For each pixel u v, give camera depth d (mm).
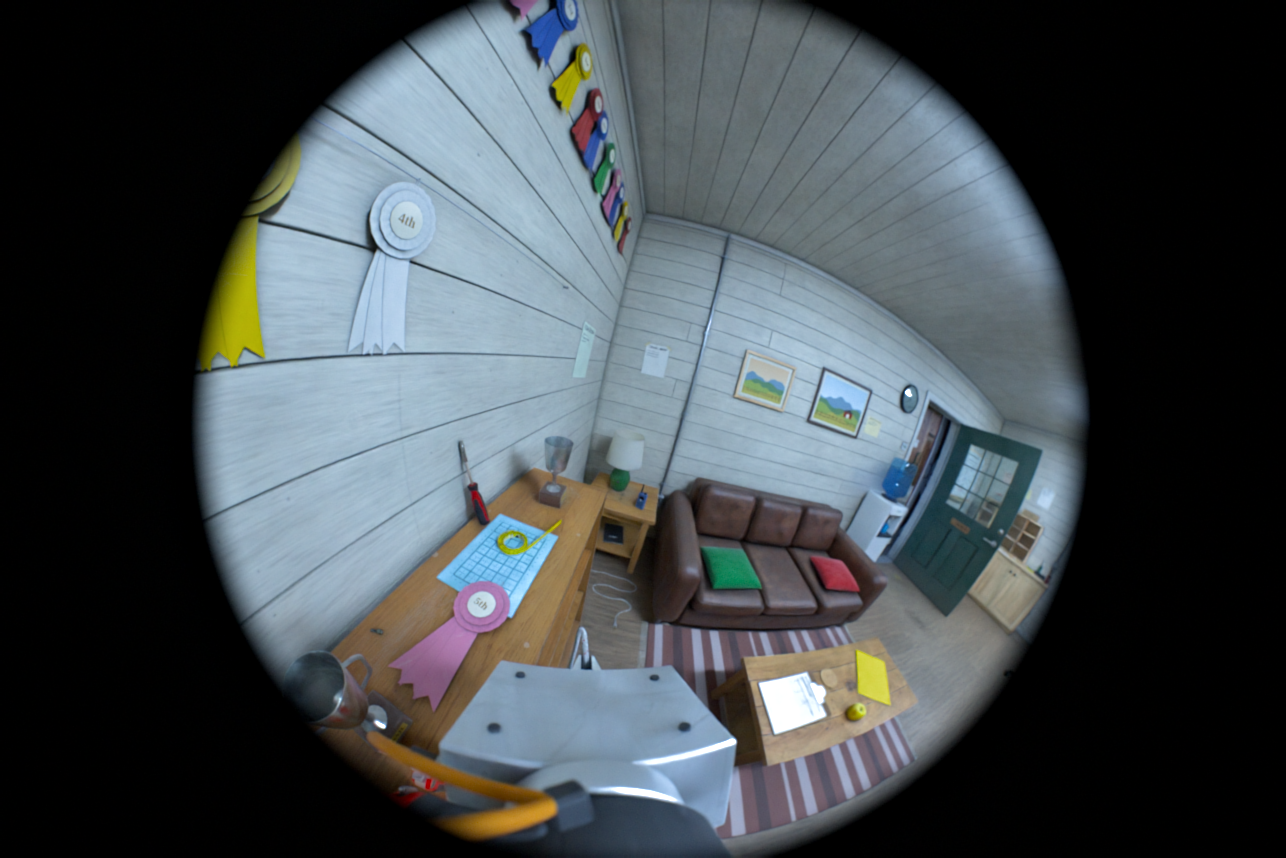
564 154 392
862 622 1131
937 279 667
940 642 671
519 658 242
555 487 654
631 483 1769
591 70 233
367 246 138
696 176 889
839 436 1619
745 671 627
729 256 1396
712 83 342
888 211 538
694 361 1606
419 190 153
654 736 52
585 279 858
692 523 1364
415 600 247
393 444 265
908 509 2135
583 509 674
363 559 200
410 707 102
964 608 872
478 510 463
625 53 262
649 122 586
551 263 584
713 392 1646
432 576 306
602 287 1091
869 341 1401
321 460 144
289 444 100
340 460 175
